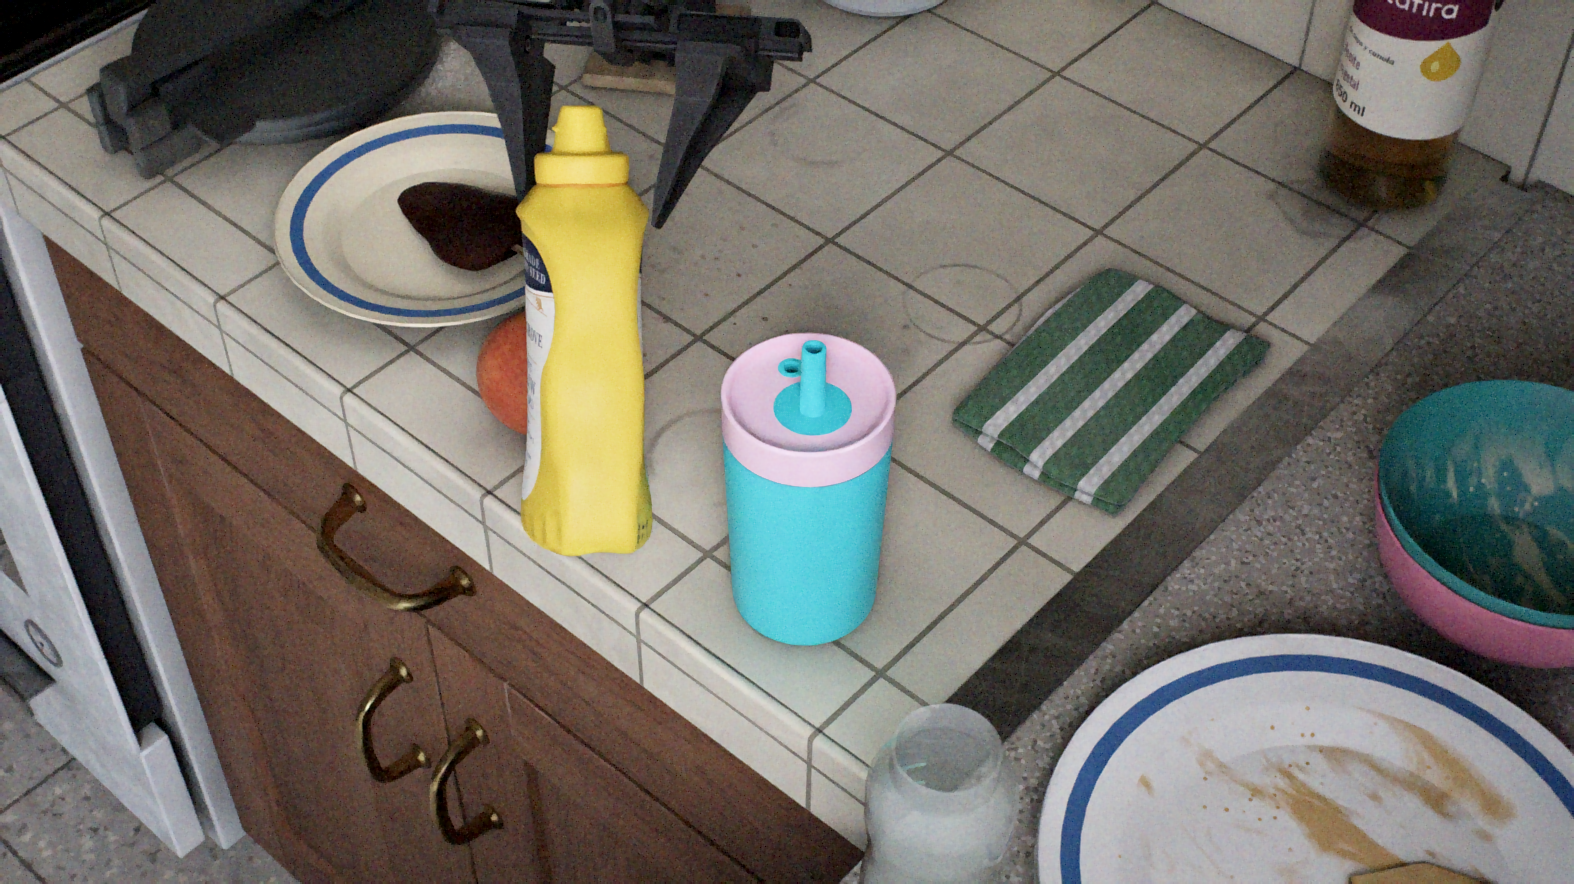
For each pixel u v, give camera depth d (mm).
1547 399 961
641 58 1246
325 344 1082
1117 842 836
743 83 890
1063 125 1222
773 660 934
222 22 1191
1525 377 1070
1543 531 975
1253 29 1277
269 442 1235
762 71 878
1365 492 1011
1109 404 1038
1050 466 1007
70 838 1910
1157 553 980
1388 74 1100
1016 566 975
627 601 958
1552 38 1134
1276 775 873
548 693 1149
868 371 878
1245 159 1200
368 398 1054
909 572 972
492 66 876
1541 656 887
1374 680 892
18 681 1763
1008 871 856
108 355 1355
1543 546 969
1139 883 830
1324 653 900
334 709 1444
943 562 977
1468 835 851
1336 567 976
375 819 1525
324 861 1716
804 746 911
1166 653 938
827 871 1026
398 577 1210
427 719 1315
